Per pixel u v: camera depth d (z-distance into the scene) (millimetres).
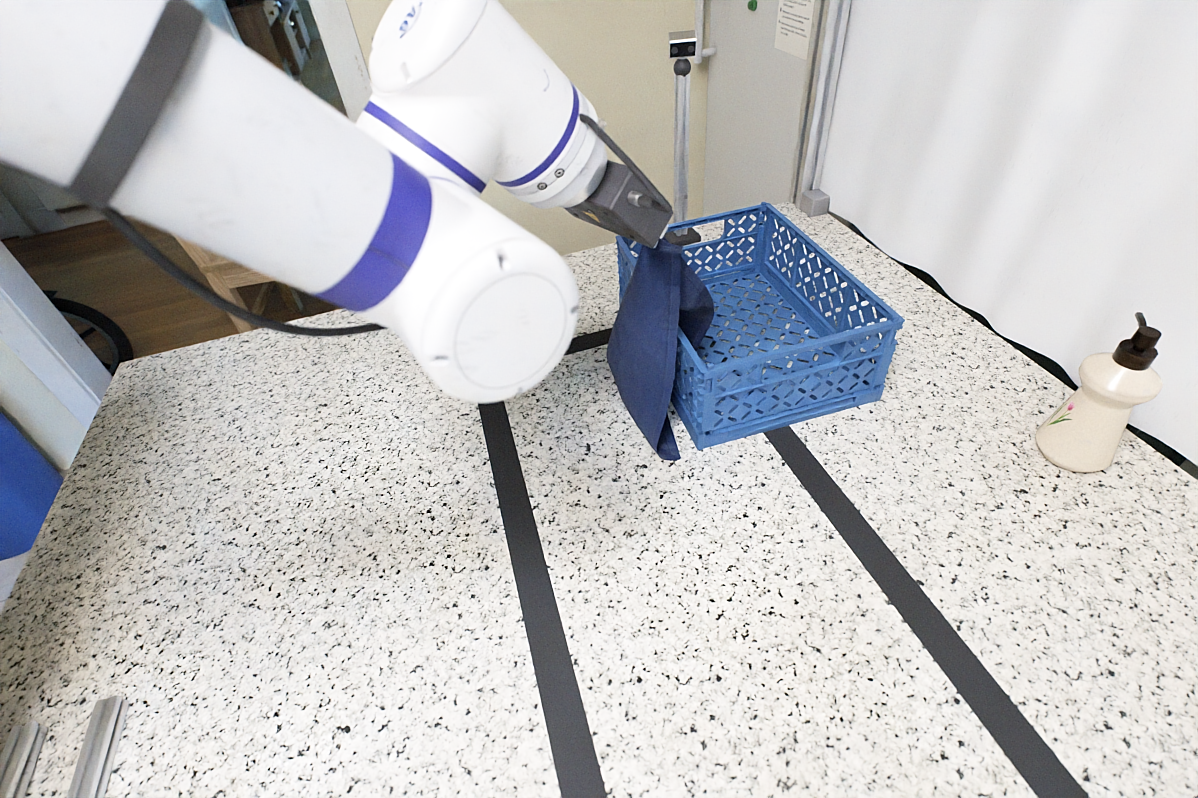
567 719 518
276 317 2393
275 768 511
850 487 668
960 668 517
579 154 469
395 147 397
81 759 511
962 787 454
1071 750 464
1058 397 736
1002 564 583
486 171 436
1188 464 802
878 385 742
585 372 859
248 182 237
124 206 232
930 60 840
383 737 521
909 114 900
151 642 609
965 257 858
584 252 1112
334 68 1395
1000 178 768
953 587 571
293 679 567
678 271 648
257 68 239
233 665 583
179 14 214
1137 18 591
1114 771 451
